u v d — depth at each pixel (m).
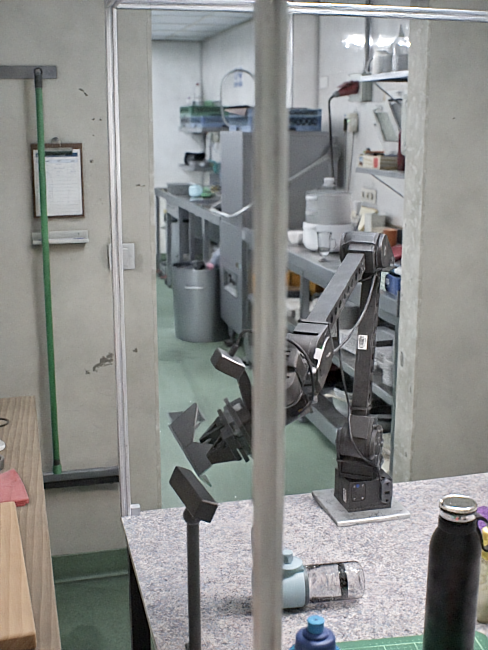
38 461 1.884
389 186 4.738
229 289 6.080
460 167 3.145
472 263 3.242
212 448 1.280
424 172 3.112
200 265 6.384
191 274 6.351
